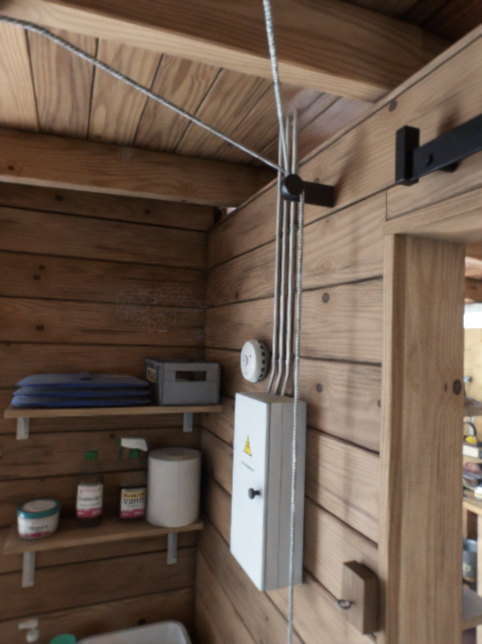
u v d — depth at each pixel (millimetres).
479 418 3364
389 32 702
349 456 742
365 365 717
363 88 695
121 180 1186
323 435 821
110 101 965
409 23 722
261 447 855
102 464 1425
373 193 725
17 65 836
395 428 650
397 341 656
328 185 819
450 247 702
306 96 944
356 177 763
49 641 1353
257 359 1035
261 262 1127
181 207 1549
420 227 623
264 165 1326
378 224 702
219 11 593
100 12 535
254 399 900
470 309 2551
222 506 1308
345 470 750
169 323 1521
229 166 1304
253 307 1159
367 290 718
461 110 560
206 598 1406
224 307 1375
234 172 1309
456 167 561
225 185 1297
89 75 867
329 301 822
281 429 854
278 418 852
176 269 1535
